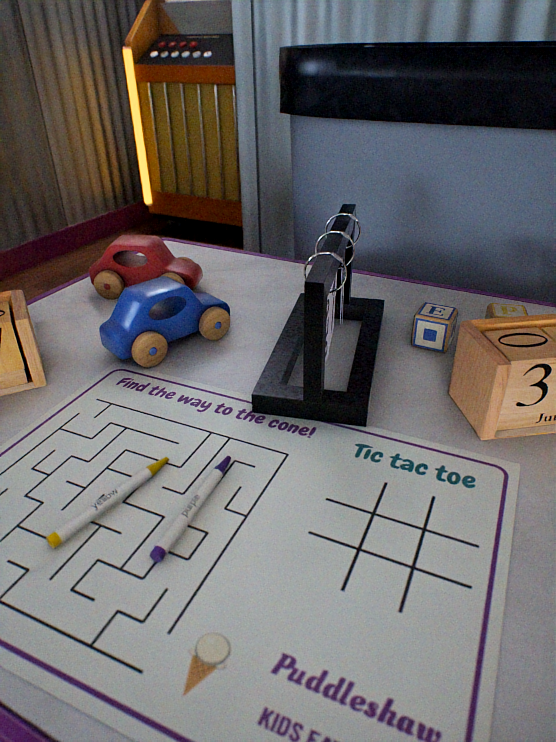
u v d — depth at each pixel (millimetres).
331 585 296
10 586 298
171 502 350
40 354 507
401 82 629
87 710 243
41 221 2146
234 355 510
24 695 249
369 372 446
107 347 493
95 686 251
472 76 594
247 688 250
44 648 267
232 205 2212
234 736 233
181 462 382
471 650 264
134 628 276
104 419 426
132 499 352
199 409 436
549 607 284
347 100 666
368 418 424
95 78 2222
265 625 276
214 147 2134
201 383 468
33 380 463
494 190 644
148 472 364
